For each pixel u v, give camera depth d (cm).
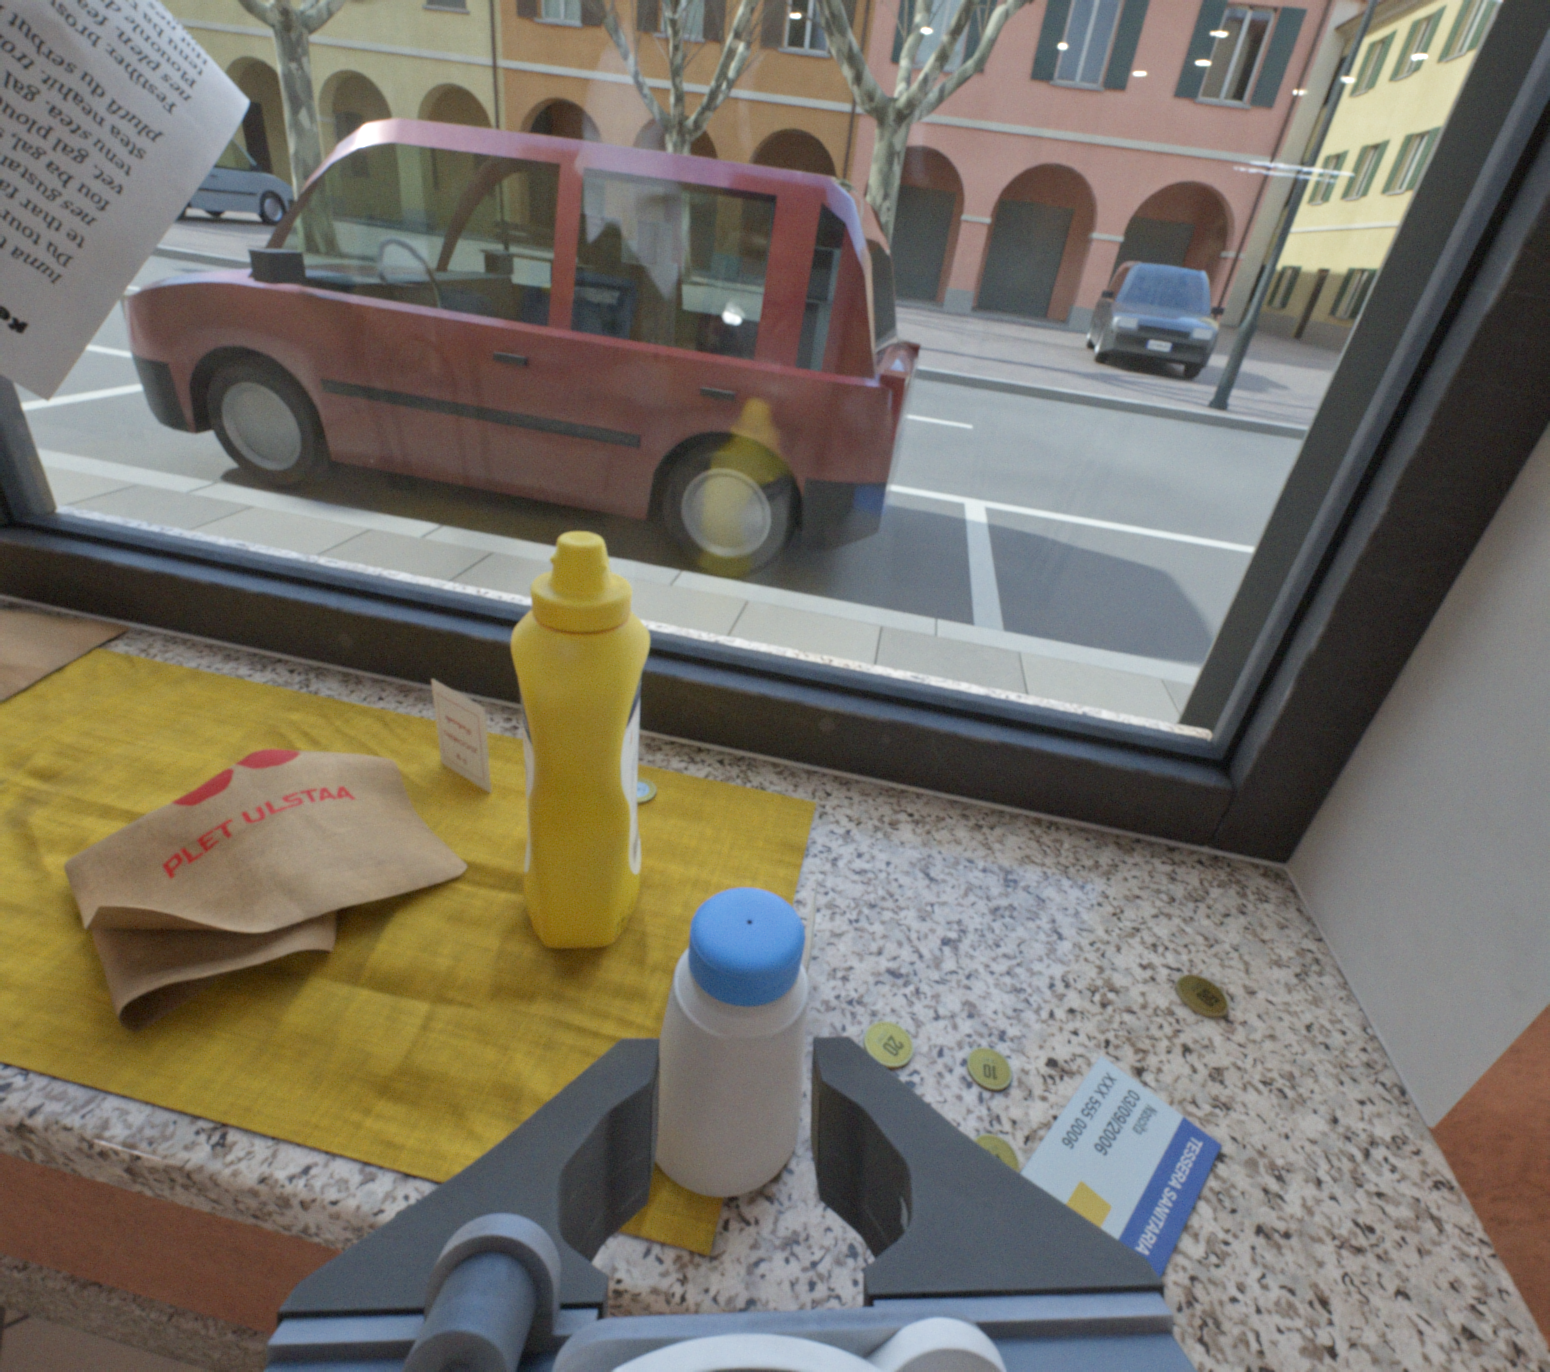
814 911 33.3
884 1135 14.4
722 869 42.8
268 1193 27.0
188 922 31.8
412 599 54.5
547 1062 32.0
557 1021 33.7
